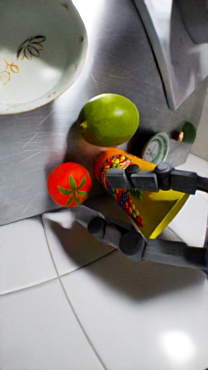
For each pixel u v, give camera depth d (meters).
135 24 0.069
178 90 0.153
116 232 0.057
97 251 0.148
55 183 0.118
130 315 0.078
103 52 0.085
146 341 0.052
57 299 0.088
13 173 0.115
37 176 0.136
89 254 0.144
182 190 0.068
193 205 0.234
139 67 0.115
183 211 0.218
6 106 0.051
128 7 0.051
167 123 0.214
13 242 0.137
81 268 0.125
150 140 0.179
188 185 0.061
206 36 0.069
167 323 0.064
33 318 0.064
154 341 0.051
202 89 0.218
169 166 0.070
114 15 0.056
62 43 0.053
